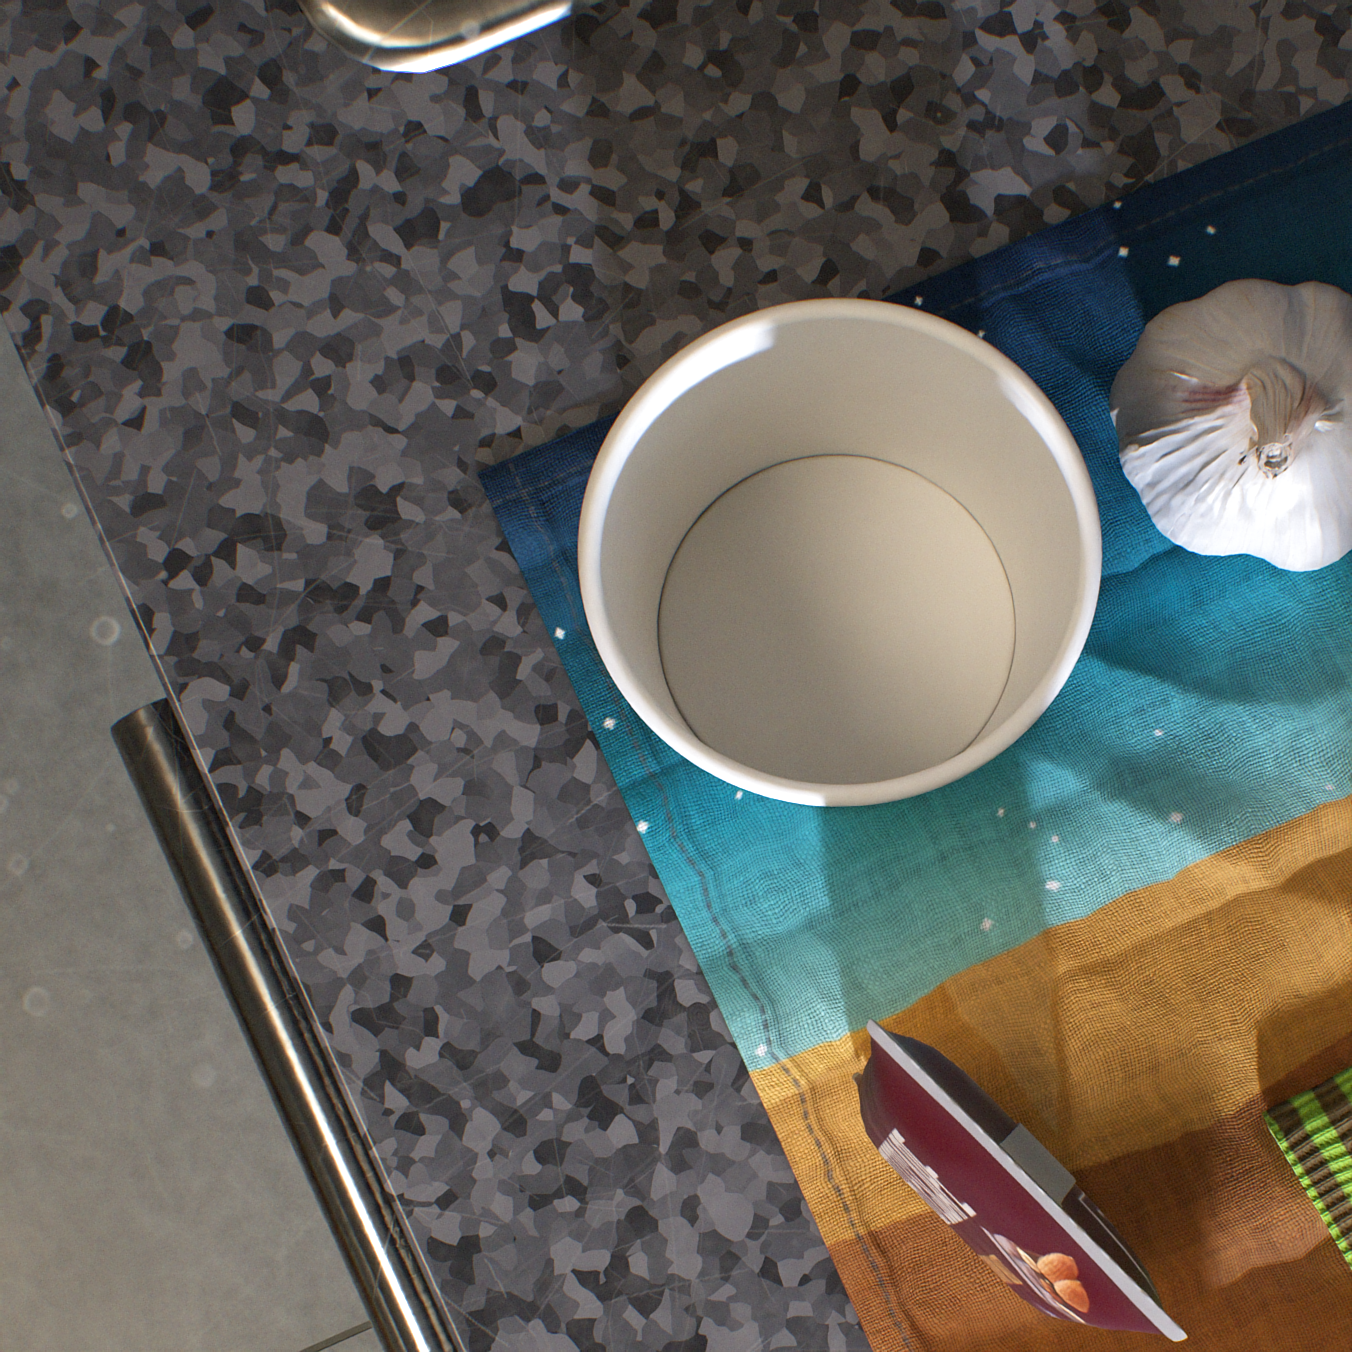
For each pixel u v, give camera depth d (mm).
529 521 698
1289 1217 690
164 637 696
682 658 689
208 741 694
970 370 627
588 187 704
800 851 694
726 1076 691
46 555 1604
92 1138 1585
